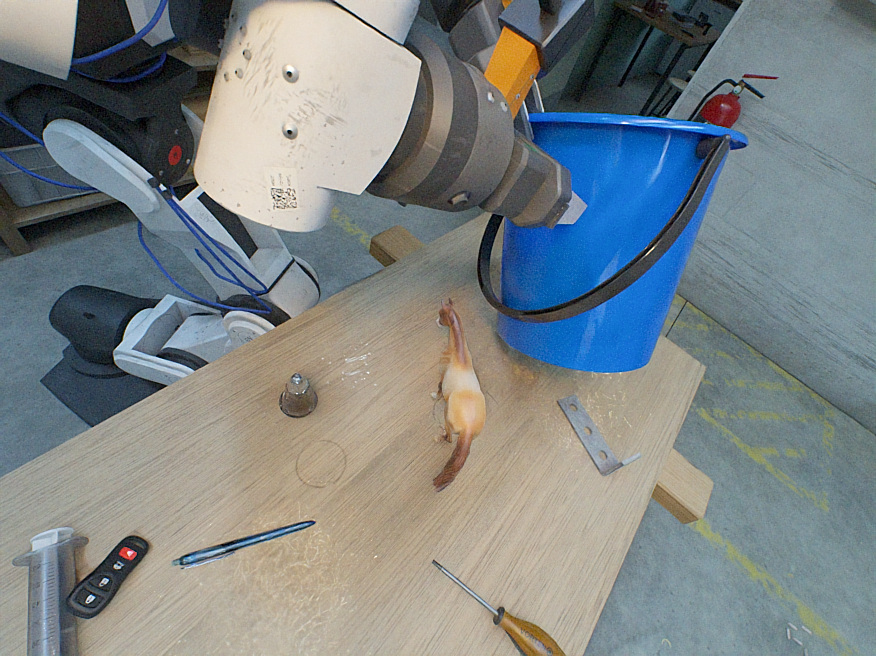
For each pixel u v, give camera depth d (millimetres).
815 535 1543
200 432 507
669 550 1341
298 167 179
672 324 2098
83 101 521
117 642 378
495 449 606
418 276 781
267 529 465
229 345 805
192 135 621
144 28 419
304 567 453
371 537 489
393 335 680
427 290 765
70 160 533
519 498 571
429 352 679
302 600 435
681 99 1828
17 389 1096
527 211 315
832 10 1436
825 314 1895
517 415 653
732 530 1454
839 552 1526
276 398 560
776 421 1869
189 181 1592
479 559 508
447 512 532
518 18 247
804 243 1812
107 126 521
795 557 1460
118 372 1015
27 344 1171
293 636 415
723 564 1365
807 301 1914
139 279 1396
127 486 452
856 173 1601
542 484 593
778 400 1963
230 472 489
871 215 1633
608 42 3621
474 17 370
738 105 1630
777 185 1771
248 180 178
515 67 254
